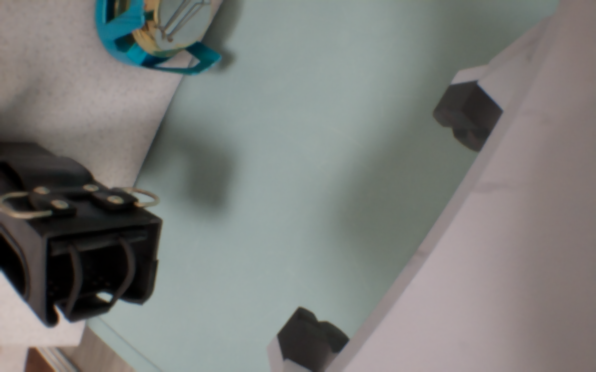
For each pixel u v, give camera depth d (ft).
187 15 0.895
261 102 1.065
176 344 1.005
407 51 0.938
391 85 0.935
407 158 0.883
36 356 4.125
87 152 0.988
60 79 0.841
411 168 0.875
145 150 1.171
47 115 0.844
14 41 0.694
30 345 0.963
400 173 0.882
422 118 0.889
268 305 0.932
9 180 0.559
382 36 0.973
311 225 0.936
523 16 0.836
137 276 0.657
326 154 0.960
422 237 0.833
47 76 0.806
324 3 1.065
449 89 0.329
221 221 1.031
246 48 1.131
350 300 0.862
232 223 1.017
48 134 0.864
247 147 1.050
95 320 1.146
